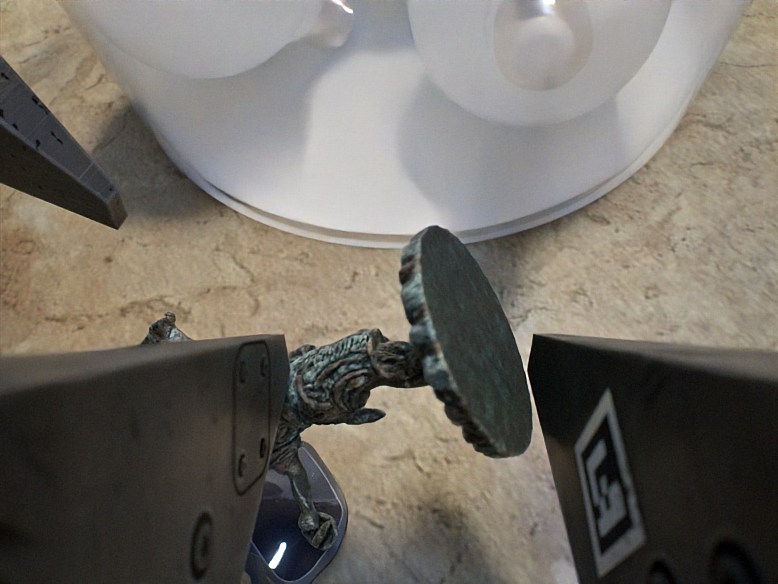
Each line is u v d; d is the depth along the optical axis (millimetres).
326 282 212
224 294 212
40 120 122
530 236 216
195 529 70
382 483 175
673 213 217
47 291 218
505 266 211
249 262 219
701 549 51
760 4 275
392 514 171
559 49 142
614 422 72
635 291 202
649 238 213
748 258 206
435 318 94
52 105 271
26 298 217
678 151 232
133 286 217
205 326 206
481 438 96
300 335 202
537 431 180
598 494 78
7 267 225
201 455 72
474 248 215
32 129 120
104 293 216
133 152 252
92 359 58
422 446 180
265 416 105
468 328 107
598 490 78
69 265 224
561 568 161
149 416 58
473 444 99
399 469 177
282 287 212
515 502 170
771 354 62
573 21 142
